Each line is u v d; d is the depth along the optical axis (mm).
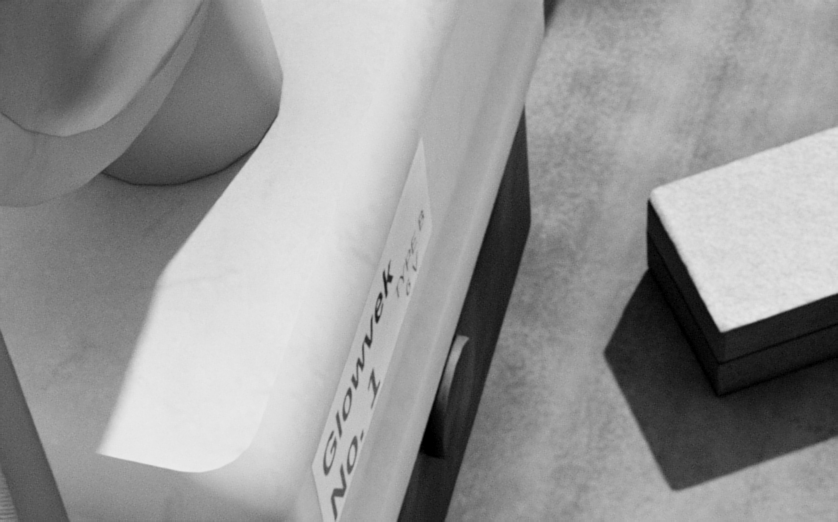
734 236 511
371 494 421
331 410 390
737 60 573
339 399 394
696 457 513
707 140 561
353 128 414
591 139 567
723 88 569
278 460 382
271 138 415
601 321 537
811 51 571
